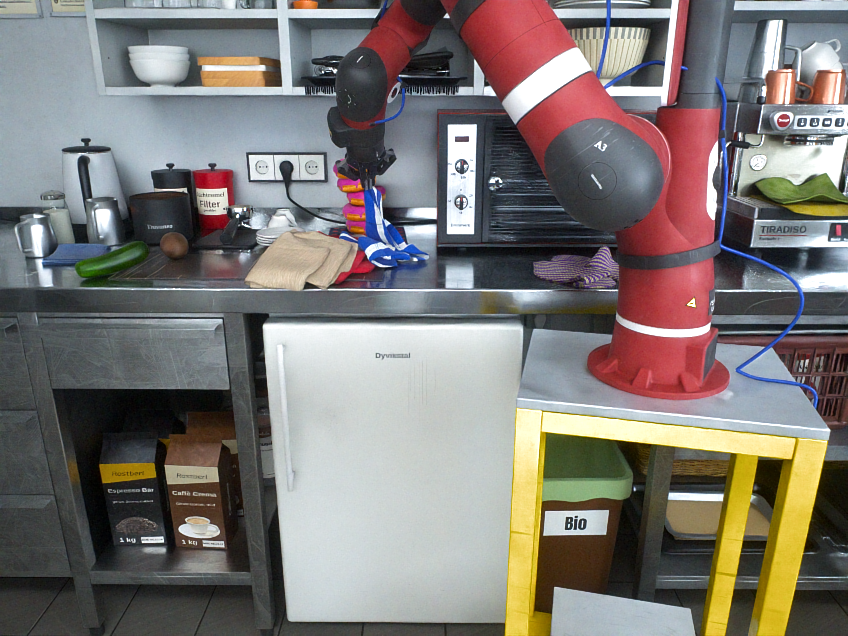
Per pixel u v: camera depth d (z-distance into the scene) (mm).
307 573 1550
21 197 1926
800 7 1468
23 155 1887
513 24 731
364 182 1405
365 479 1465
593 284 1284
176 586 1774
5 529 1501
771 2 1465
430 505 1485
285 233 1370
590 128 736
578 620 1237
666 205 917
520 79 743
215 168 1893
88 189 1644
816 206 1429
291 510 1494
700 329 949
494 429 1421
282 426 1424
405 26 1147
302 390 1396
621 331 992
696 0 831
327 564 1541
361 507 1489
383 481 1466
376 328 1350
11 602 1719
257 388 1806
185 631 1627
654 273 933
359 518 1499
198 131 1860
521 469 974
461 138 1477
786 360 1416
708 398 939
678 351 948
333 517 1499
